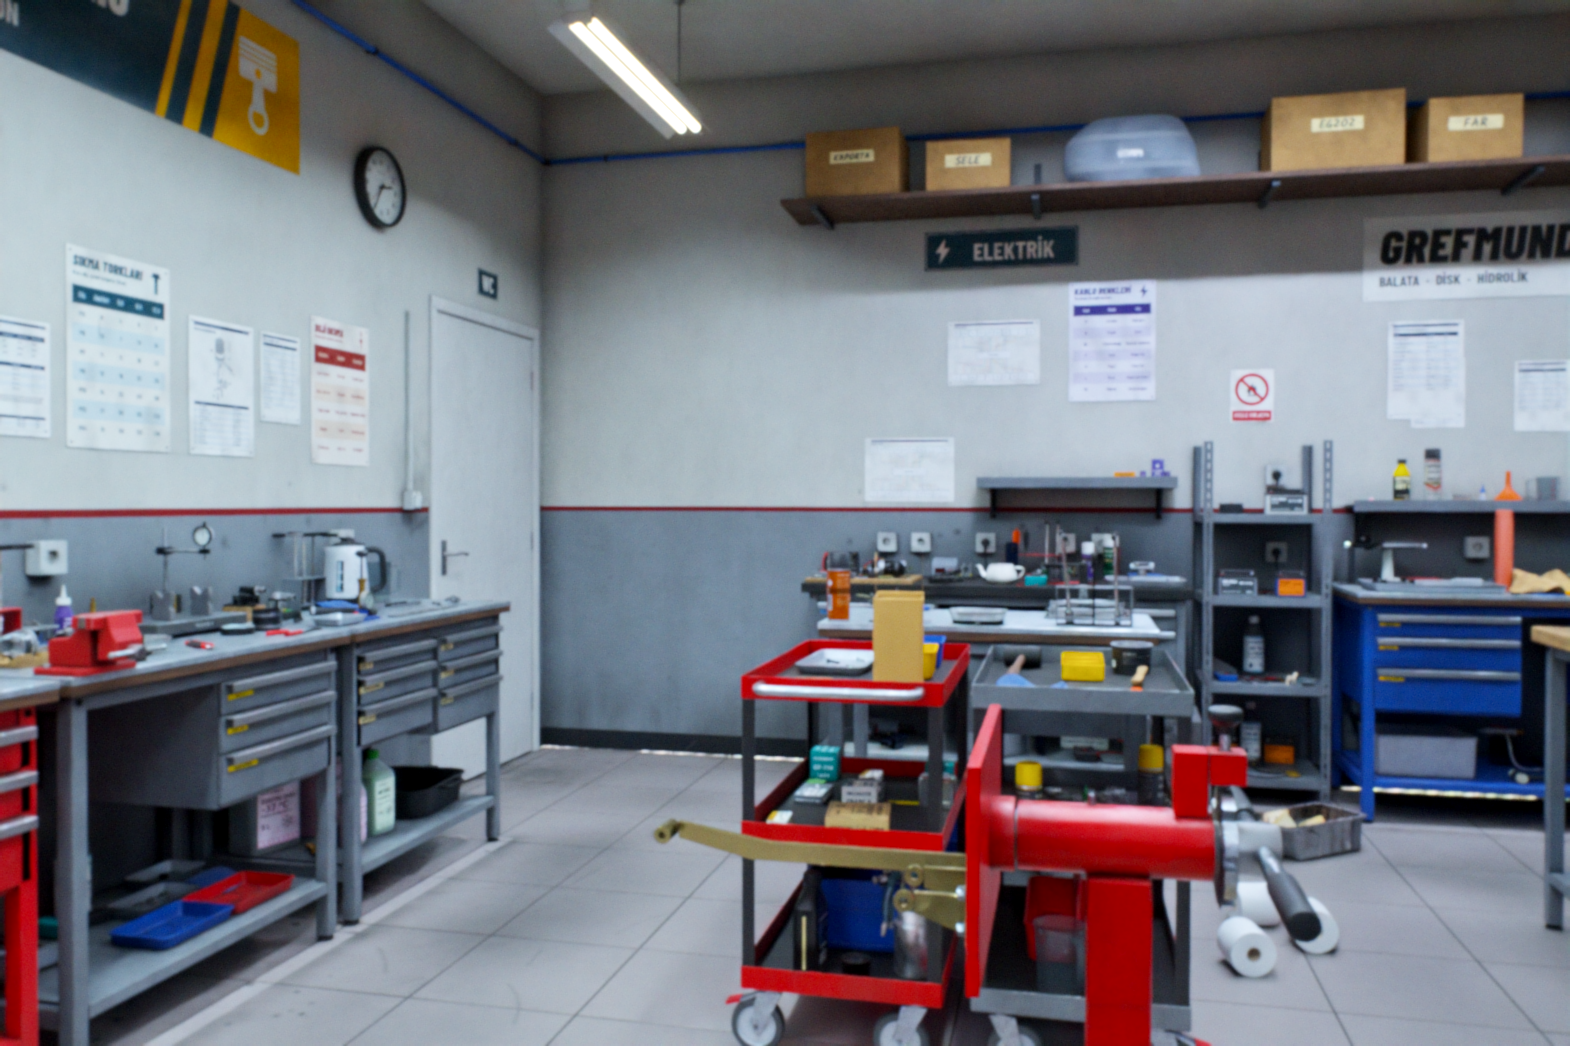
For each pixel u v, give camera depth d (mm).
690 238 5954
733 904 3754
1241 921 3265
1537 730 5126
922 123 5685
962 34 5319
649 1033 2842
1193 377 5424
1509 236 5121
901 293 5719
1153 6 5015
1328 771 4894
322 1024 2887
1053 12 5078
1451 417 5182
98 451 3329
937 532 5696
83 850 2569
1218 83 5382
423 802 4103
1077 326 5533
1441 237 5181
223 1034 2832
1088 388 5526
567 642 6133
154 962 2826
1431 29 5182
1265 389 5353
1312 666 5327
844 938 2924
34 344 3117
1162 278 5448
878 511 5759
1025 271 5586
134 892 3331
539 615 6122
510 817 4780
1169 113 5432
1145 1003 1140
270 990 3087
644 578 6034
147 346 3500
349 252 4486
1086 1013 1154
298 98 4179
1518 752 5144
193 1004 3001
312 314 4269
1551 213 5084
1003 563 5628
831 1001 3025
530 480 6015
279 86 4079
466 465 5373
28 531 3106
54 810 3190
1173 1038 2525
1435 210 5188
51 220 3171
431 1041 2797
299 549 4203
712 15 5116
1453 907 3738
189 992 3074
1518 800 5085
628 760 5838
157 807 3552
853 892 2912
